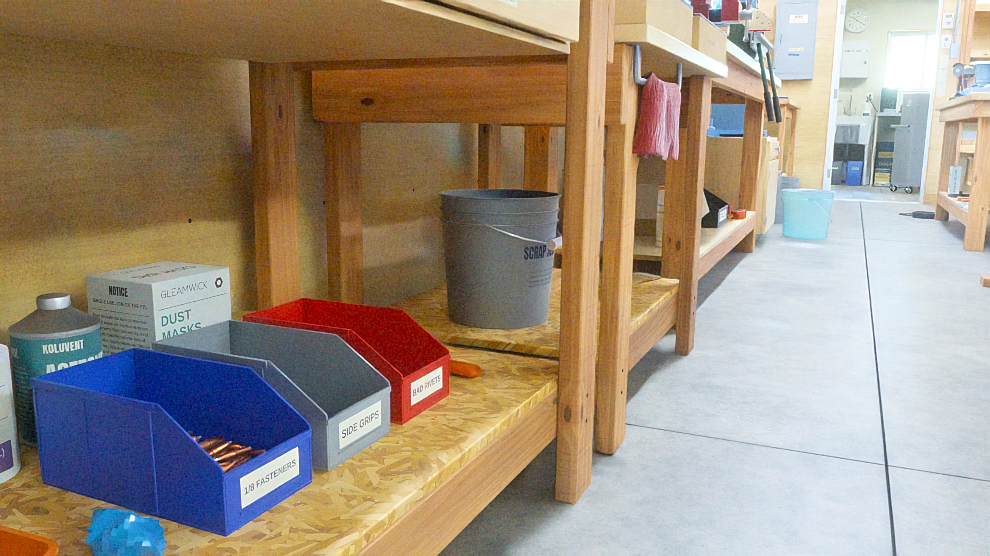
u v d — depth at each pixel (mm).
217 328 1117
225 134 1496
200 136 1438
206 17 821
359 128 1745
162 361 967
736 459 1527
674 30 1555
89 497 856
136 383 992
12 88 1104
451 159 2350
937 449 1582
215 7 752
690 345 2254
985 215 4294
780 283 3338
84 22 863
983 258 4110
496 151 2425
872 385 1987
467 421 1101
